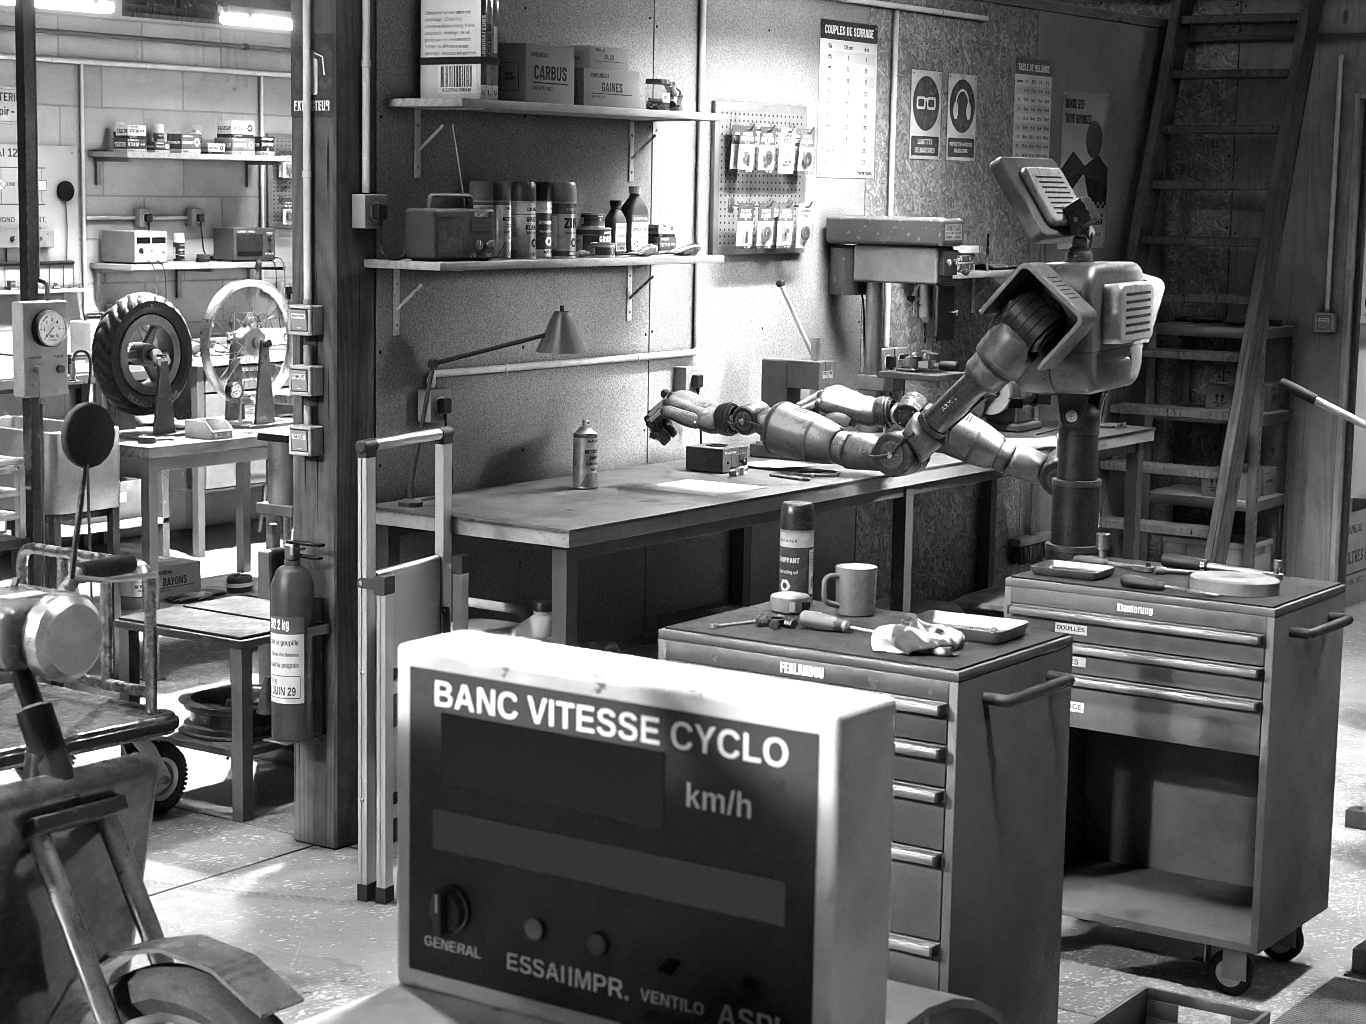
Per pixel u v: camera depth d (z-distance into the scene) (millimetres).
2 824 3308
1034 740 4337
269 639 6443
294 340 6085
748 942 2126
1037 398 8429
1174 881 5550
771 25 7484
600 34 6777
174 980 3289
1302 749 5192
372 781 5732
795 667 4260
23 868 3367
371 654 5686
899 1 8107
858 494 6885
